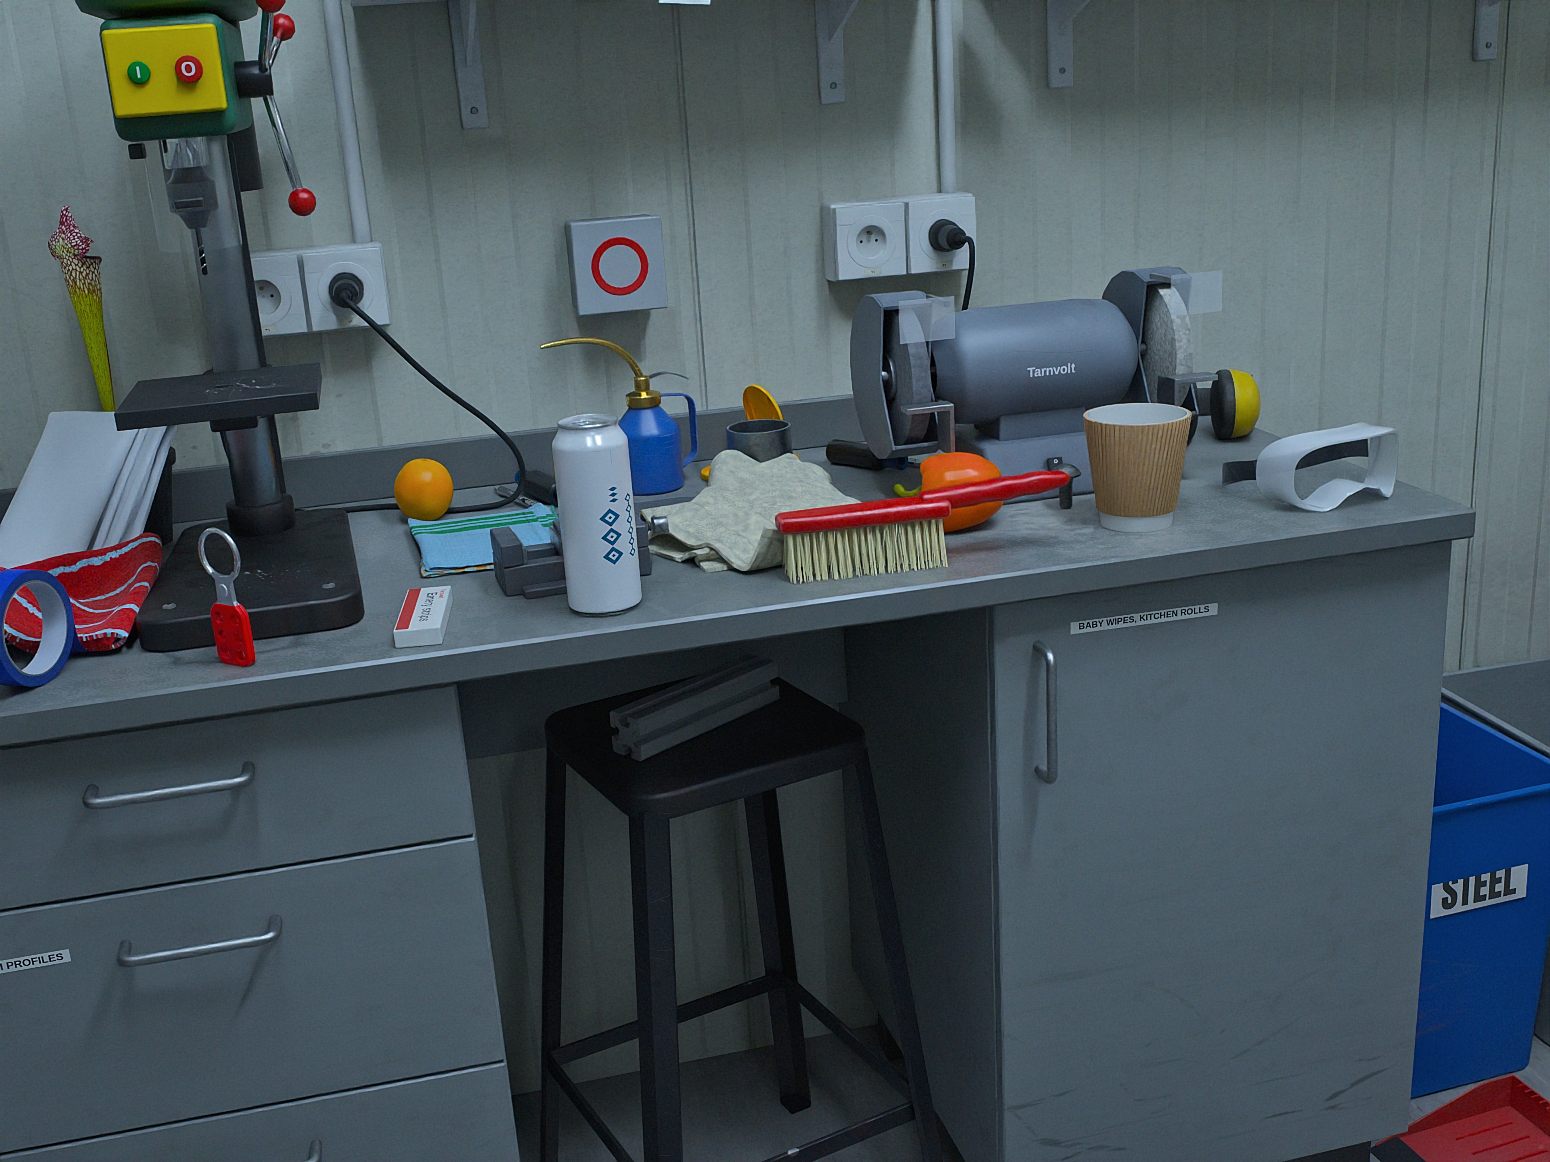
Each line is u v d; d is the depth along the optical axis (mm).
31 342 1774
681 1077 2205
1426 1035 2023
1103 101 1993
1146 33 1981
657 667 2008
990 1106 1725
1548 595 2371
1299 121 2063
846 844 2197
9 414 1790
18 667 1399
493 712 1973
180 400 1410
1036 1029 1667
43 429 1803
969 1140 1817
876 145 1940
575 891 2125
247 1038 1458
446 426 1912
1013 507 1691
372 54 1776
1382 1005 1772
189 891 1405
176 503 1843
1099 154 2011
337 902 1442
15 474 1809
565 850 2105
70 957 1396
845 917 2236
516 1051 2171
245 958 1436
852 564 1522
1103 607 1545
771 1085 2175
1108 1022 1687
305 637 1428
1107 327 1703
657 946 1575
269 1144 1493
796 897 2208
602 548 1407
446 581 1564
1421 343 2199
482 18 1792
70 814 1361
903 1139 2047
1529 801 1949
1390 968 1760
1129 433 1532
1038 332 1686
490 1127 1545
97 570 1535
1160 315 1725
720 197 1913
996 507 1602
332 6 1733
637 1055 2218
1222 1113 1761
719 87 1876
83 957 1399
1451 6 2069
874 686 1954
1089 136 2001
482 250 1864
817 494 1654
